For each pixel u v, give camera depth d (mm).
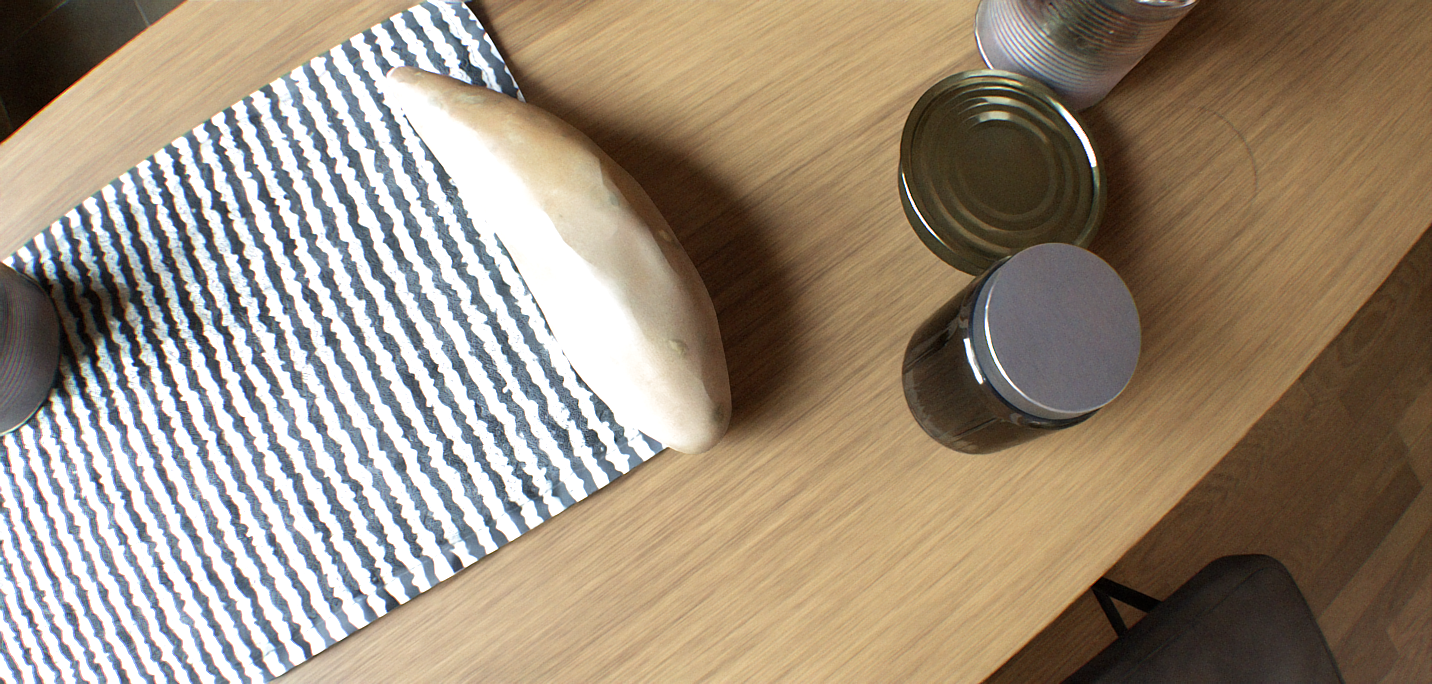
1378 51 502
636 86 444
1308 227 470
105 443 385
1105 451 435
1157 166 465
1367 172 483
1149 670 800
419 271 414
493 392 408
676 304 372
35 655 364
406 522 395
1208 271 458
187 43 426
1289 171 475
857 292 436
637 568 405
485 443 404
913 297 438
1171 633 815
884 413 428
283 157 417
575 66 442
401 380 405
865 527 418
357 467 396
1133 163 464
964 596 417
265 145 417
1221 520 1556
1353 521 1584
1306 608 828
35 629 366
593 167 377
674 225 433
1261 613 814
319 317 406
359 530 392
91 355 391
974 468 427
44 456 380
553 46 443
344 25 436
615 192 375
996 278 339
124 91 419
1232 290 458
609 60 445
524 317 415
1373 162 485
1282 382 452
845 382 428
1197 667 798
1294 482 1584
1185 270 456
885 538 418
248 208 411
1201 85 478
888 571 415
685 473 414
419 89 392
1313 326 460
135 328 396
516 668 393
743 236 436
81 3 1517
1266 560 838
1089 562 425
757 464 418
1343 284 467
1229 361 450
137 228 404
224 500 387
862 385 429
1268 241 466
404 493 397
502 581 399
